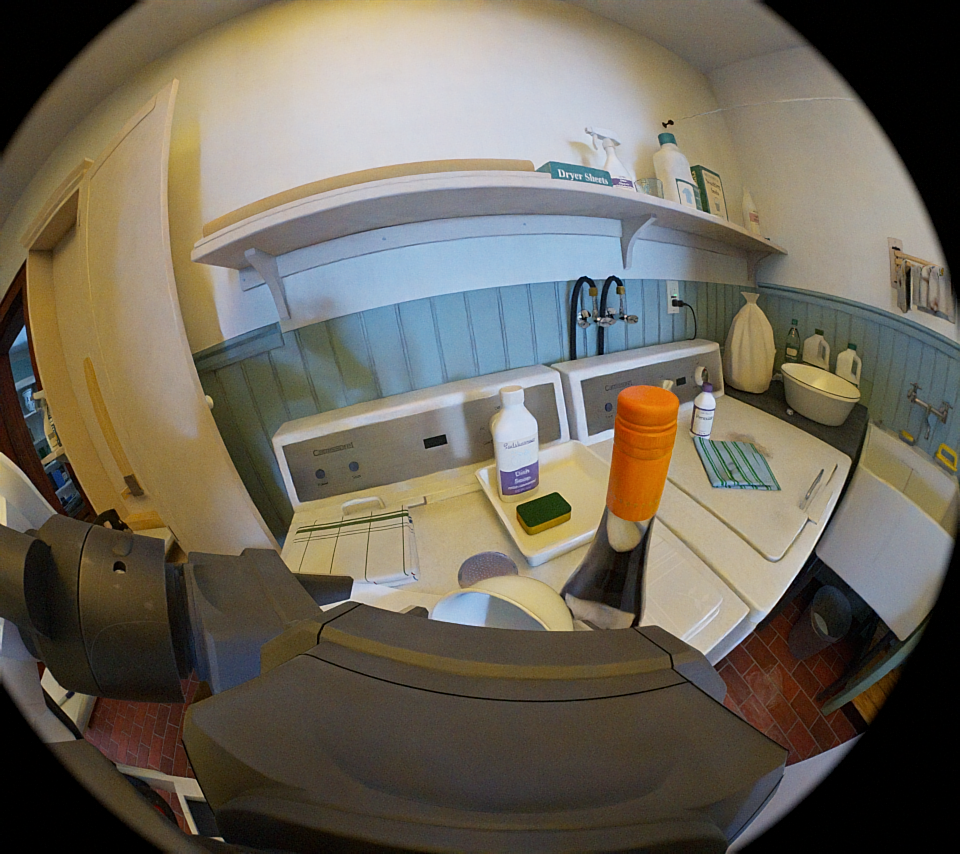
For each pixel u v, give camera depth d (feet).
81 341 1.337
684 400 2.340
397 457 2.065
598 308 2.424
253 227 1.134
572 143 1.784
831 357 1.689
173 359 1.231
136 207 0.813
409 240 1.890
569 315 2.397
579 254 2.206
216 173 1.335
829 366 1.730
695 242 2.280
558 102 1.585
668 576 0.933
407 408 2.048
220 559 0.424
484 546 1.497
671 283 2.458
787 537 0.808
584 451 1.894
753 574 0.787
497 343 2.367
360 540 1.512
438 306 2.168
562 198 1.553
